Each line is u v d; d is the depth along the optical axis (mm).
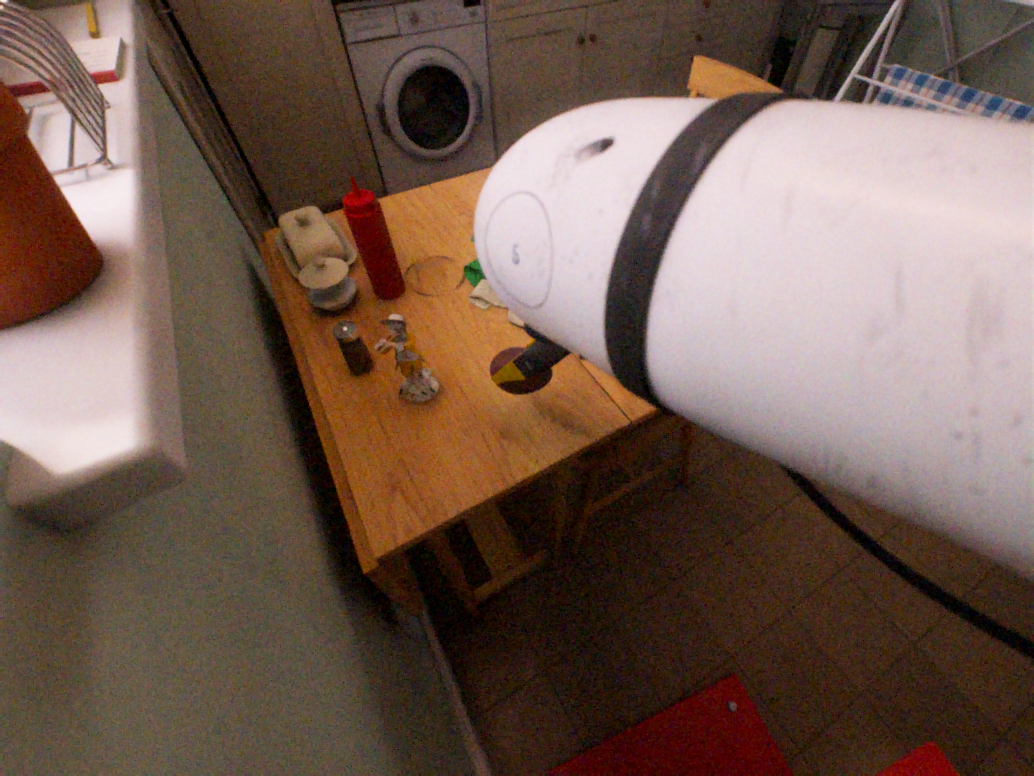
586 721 994
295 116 1787
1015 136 88
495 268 183
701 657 1067
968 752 953
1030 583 1160
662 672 1050
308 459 647
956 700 1009
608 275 134
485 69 2038
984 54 2219
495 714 1004
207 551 272
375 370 676
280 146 1831
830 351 94
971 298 79
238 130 1720
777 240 99
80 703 151
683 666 1057
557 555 1122
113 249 250
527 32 2000
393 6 1716
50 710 141
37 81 400
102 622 174
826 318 93
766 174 105
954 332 80
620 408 629
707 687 1020
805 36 2068
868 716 993
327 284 699
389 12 1721
